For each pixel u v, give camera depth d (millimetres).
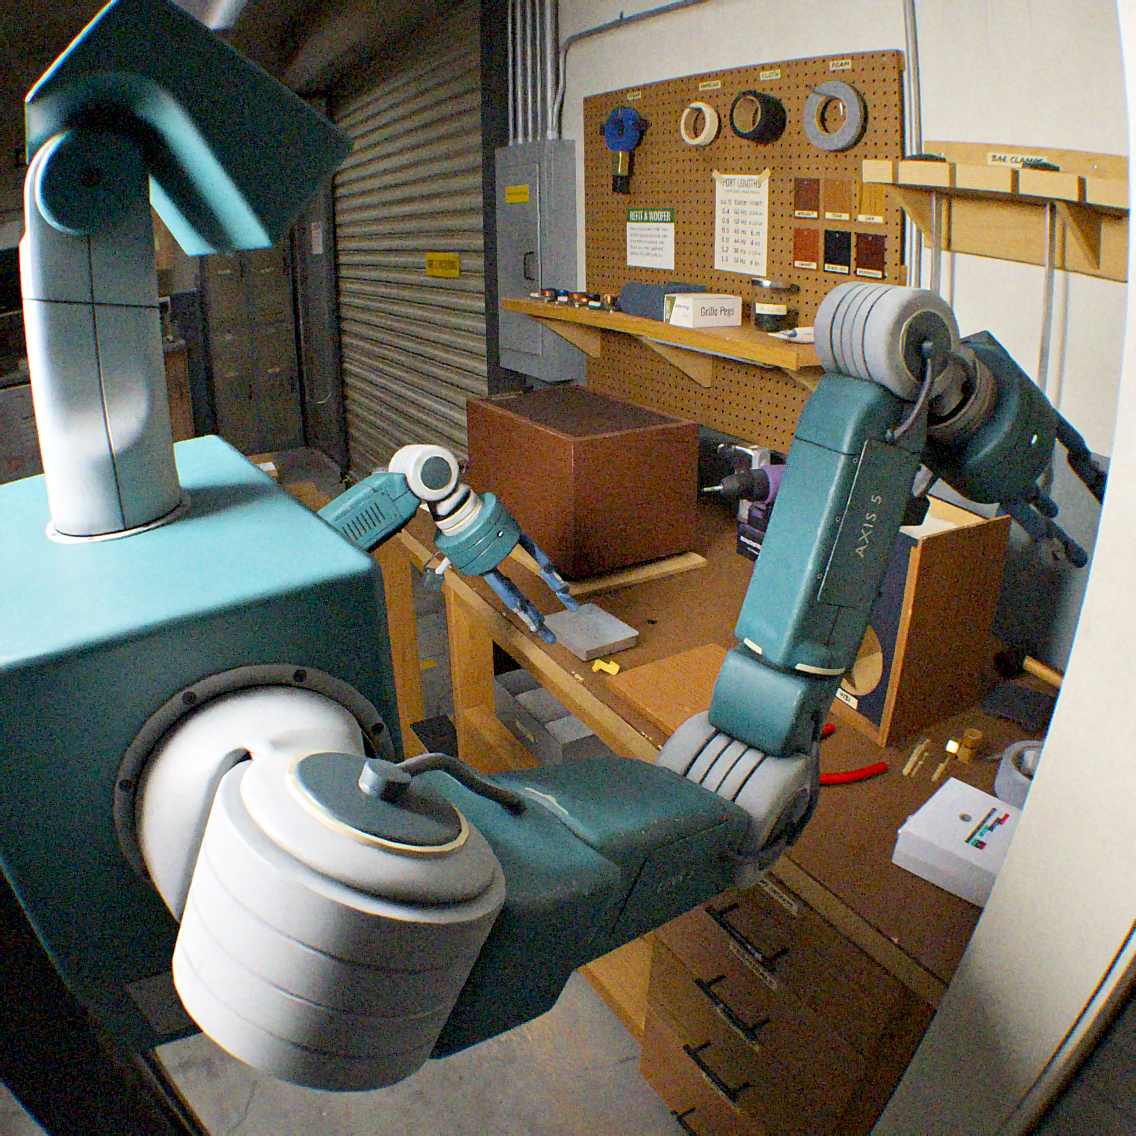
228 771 276
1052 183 897
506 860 288
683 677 1234
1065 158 999
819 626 497
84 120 319
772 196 1590
